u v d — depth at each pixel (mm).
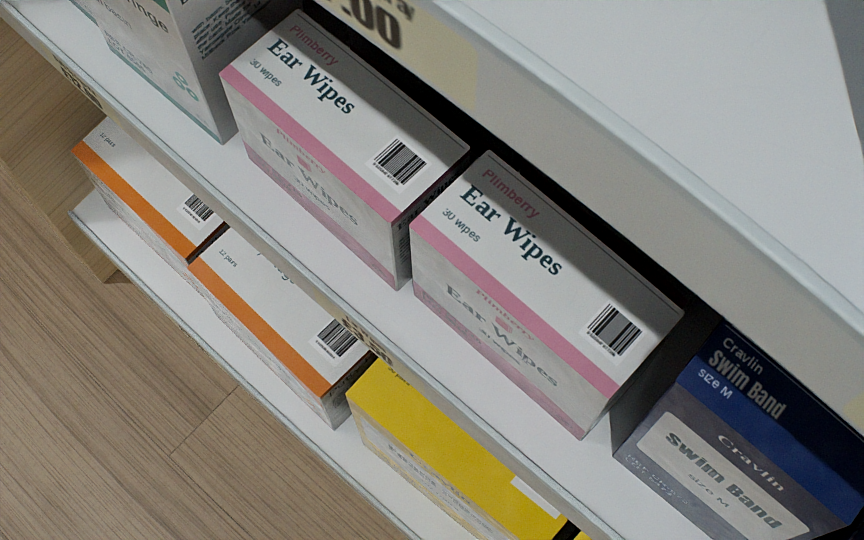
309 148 448
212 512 941
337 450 809
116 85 561
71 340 1003
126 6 472
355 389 662
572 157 210
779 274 183
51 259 1035
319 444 811
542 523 628
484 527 697
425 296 499
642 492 476
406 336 506
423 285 486
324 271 519
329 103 456
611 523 471
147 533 934
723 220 184
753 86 198
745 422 345
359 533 932
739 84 198
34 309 1016
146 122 552
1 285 1026
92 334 1005
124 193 771
